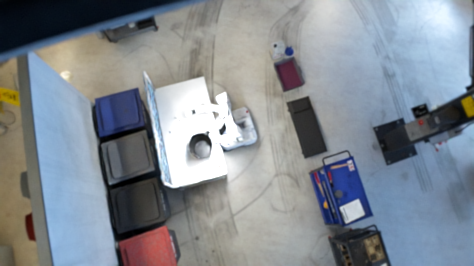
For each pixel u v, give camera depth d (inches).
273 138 198.11
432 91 209.33
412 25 221.36
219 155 164.76
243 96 204.15
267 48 212.88
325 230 185.66
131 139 158.25
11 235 179.17
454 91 209.95
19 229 180.19
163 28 214.36
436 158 198.10
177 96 172.19
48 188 102.62
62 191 111.83
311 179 185.98
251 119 200.64
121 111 161.58
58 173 112.29
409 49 216.47
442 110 133.99
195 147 164.75
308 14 220.33
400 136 181.00
